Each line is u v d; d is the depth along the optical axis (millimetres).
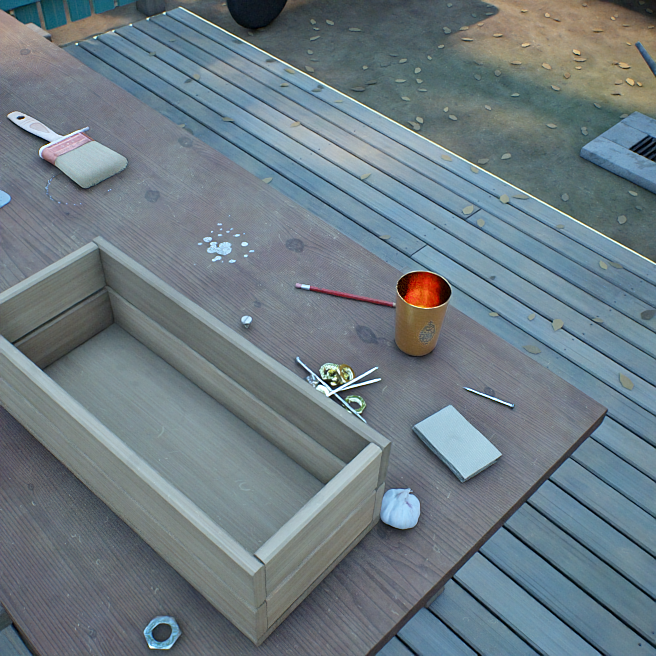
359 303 1258
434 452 1058
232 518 945
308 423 923
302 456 979
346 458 906
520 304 2398
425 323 1114
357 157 2934
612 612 1733
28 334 1047
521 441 1080
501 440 1080
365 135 3026
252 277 1292
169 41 3508
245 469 995
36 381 892
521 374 1165
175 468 992
